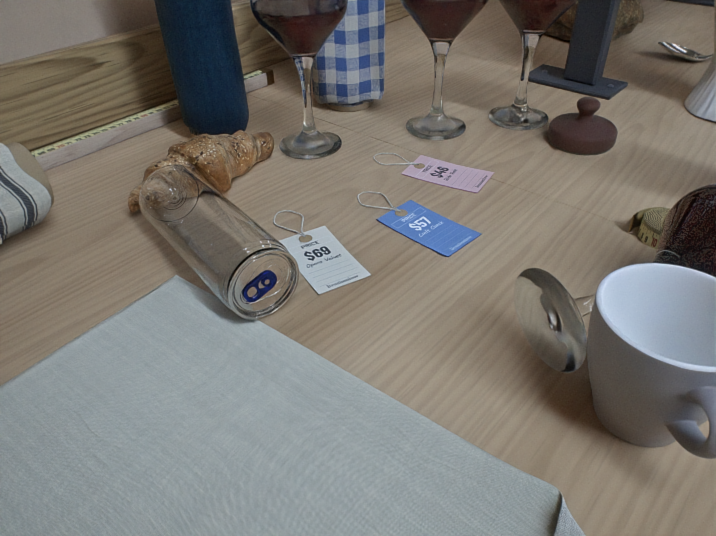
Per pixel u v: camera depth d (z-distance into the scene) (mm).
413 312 410
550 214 507
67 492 304
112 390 358
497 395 349
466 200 529
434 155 601
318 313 411
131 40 662
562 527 274
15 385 362
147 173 519
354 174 572
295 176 572
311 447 322
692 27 942
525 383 356
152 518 291
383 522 287
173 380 364
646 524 284
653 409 281
